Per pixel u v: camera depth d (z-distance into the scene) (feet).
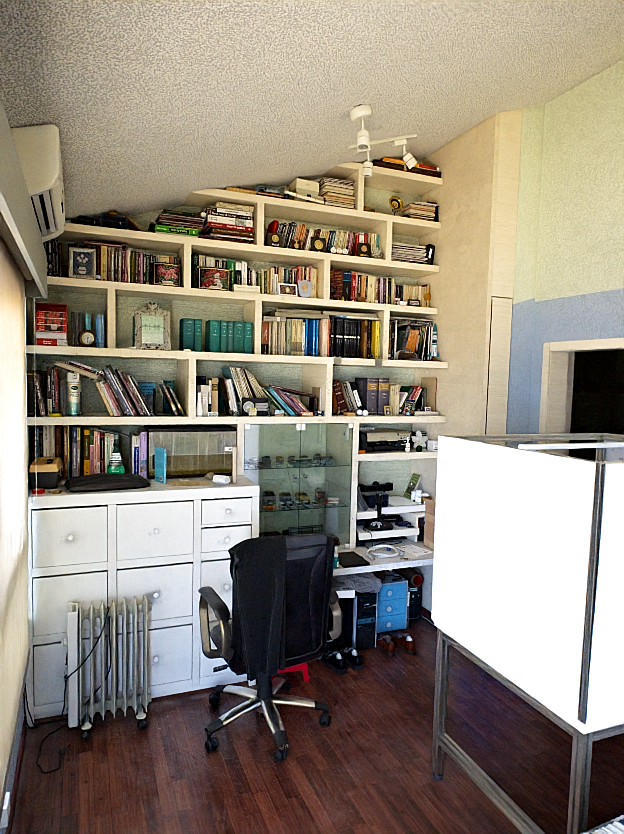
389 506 13.743
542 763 9.026
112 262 11.410
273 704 9.626
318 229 13.020
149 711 10.157
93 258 11.055
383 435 13.467
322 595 9.118
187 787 8.306
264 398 12.132
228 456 12.513
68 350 10.463
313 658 9.301
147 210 12.088
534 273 12.715
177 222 11.655
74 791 8.171
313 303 12.752
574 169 11.737
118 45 5.469
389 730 9.779
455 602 8.001
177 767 8.724
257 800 8.085
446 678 8.486
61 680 9.760
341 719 10.061
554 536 6.220
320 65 7.228
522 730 9.872
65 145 7.499
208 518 10.502
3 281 6.455
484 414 12.502
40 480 9.968
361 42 6.890
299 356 12.168
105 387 10.960
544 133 12.488
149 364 12.473
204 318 12.844
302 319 12.746
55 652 9.688
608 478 5.703
